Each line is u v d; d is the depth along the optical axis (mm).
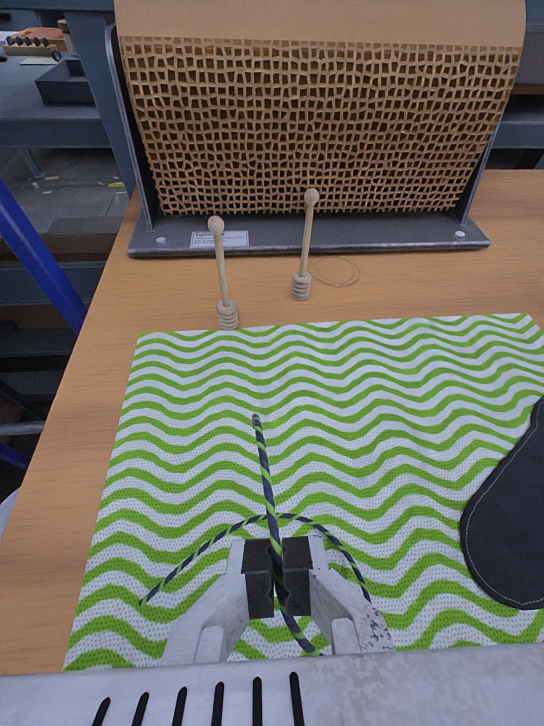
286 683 57
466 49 285
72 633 170
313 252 375
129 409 250
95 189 2224
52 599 179
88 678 61
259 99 288
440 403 263
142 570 187
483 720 50
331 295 341
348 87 289
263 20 266
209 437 239
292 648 169
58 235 1116
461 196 401
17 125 530
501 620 179
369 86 290
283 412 253
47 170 2375
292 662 61
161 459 227
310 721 51
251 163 344
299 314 322
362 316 323
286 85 284
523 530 205
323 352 292
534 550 198
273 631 173
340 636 72
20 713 55
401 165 361
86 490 214
